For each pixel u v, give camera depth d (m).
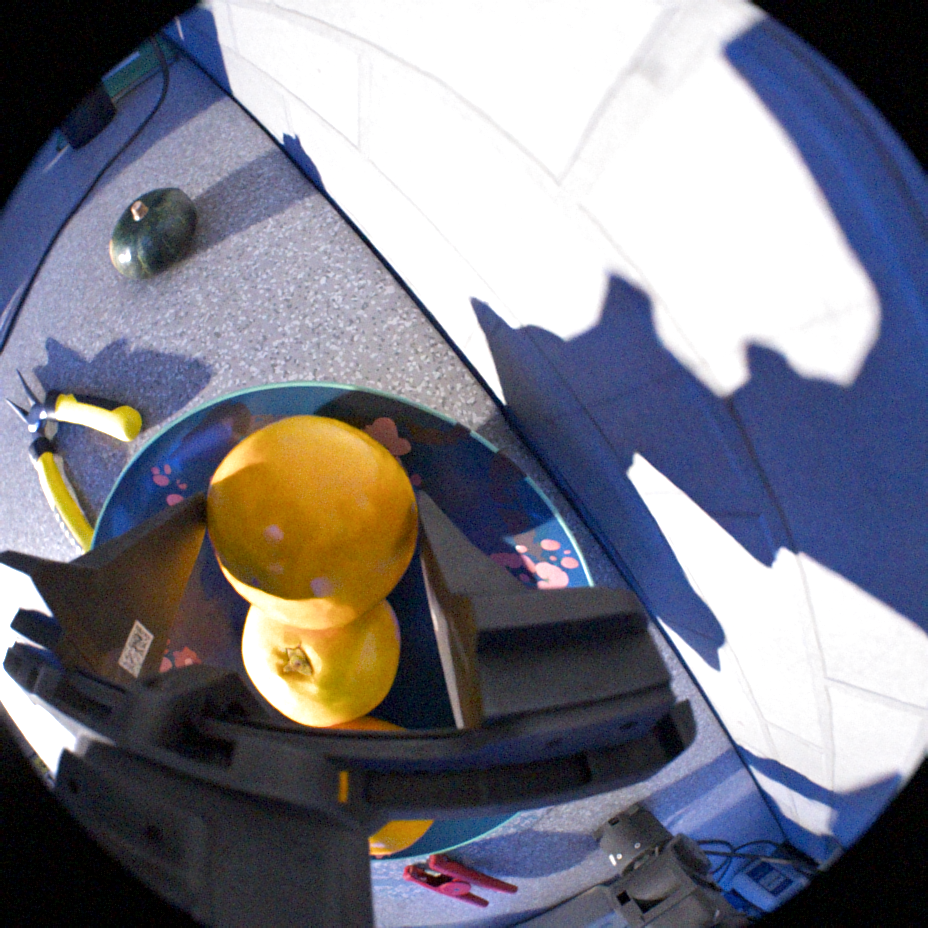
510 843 0.227
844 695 0.095
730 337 0.079
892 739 0.061
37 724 0.129
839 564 0.080
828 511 0.078
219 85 0.213
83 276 0.180
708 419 0.105
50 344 0.172
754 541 0.116
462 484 0.163
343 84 0.111
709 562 0.153
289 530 0.099
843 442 0.064
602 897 0.215
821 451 0.072
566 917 0.204
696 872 0.133
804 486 0.083
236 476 0.103
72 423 0.179
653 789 0.256
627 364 0.122
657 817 0.257
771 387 0.077
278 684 0.129
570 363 0.152
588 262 0.104
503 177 0.102
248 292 0.214
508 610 0.054
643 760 0.052
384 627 0.156
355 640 0.142
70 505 0.165
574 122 0.068
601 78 0.051
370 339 0.229
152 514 0.136
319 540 0.101
